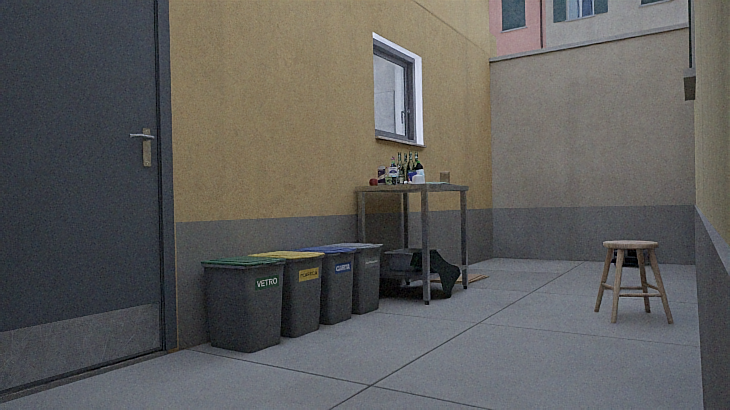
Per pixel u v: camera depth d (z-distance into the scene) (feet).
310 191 11.377
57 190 6.844
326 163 11.893
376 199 13.752
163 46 8.205
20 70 6.490
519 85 21.068
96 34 7.330
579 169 19.879
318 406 5.909
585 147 19.750
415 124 16.286
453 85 18.366
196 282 8.723
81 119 7.130
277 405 5.967
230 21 9.471
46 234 6.719
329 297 9.921
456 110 18.563
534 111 20.761
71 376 6.982
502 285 14.354
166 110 8.232
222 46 9.298
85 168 7.166
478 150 20.419
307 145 11.314
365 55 13.403
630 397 5.970
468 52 19.668
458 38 18.837
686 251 17.990
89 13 7.249
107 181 7.432
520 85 21.046
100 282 7.320
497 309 11.107
